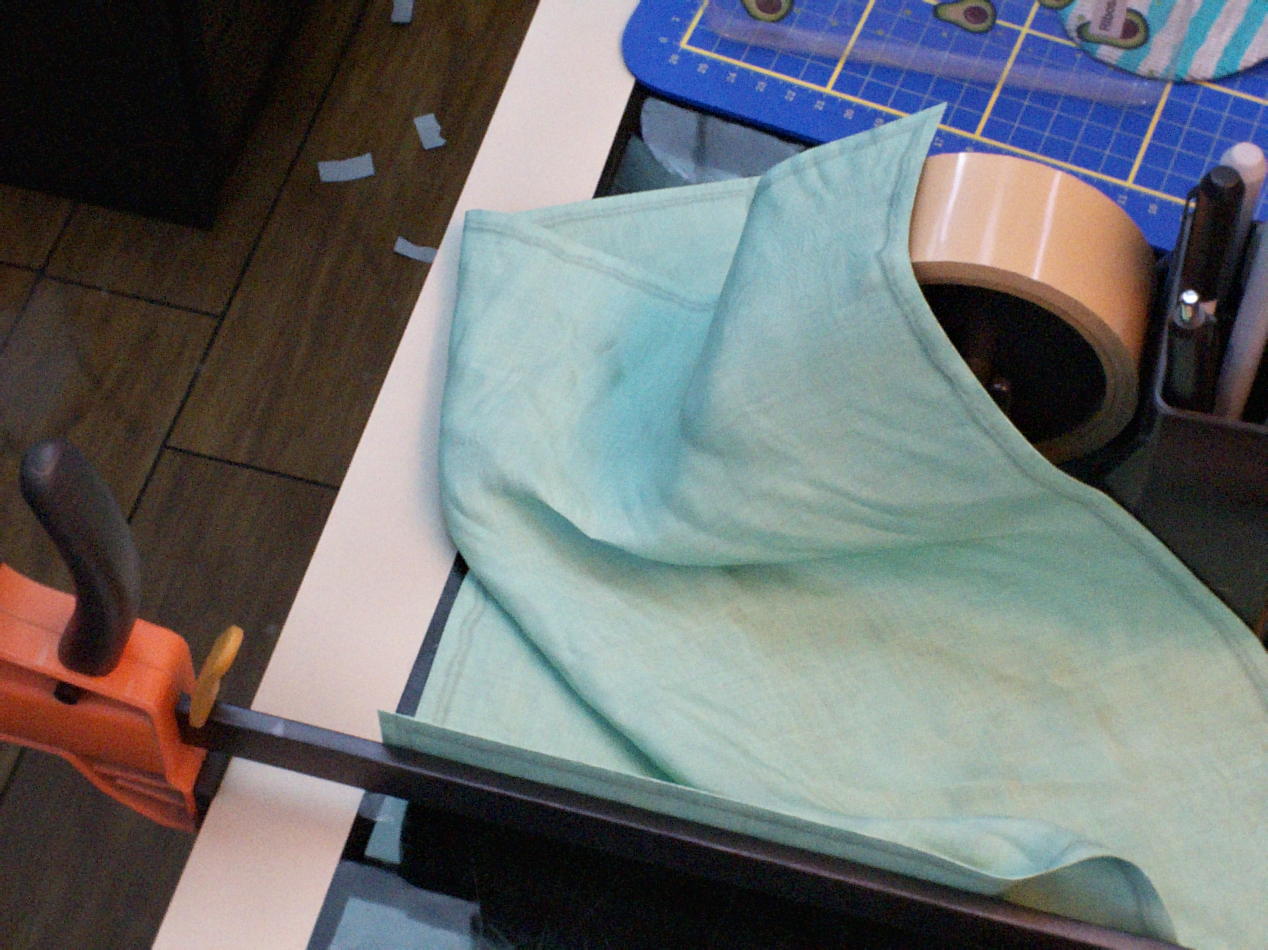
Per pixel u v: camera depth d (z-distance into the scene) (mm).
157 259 2093
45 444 613
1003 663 741
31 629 682
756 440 702
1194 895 703
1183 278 671
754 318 697
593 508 744
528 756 673
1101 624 740
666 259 812
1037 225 667
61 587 1925
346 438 2000
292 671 739
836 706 732
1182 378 654
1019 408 722
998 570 733
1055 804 717
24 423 2005
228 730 696
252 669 1889
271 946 693
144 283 2080
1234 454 669
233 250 2099
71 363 2036
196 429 2003
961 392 672
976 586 742
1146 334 687
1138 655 740
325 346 2048
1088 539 711
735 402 700
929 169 682
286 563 1938
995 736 729
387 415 788
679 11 876
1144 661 740
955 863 654
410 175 2143
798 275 691
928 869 665
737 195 834
